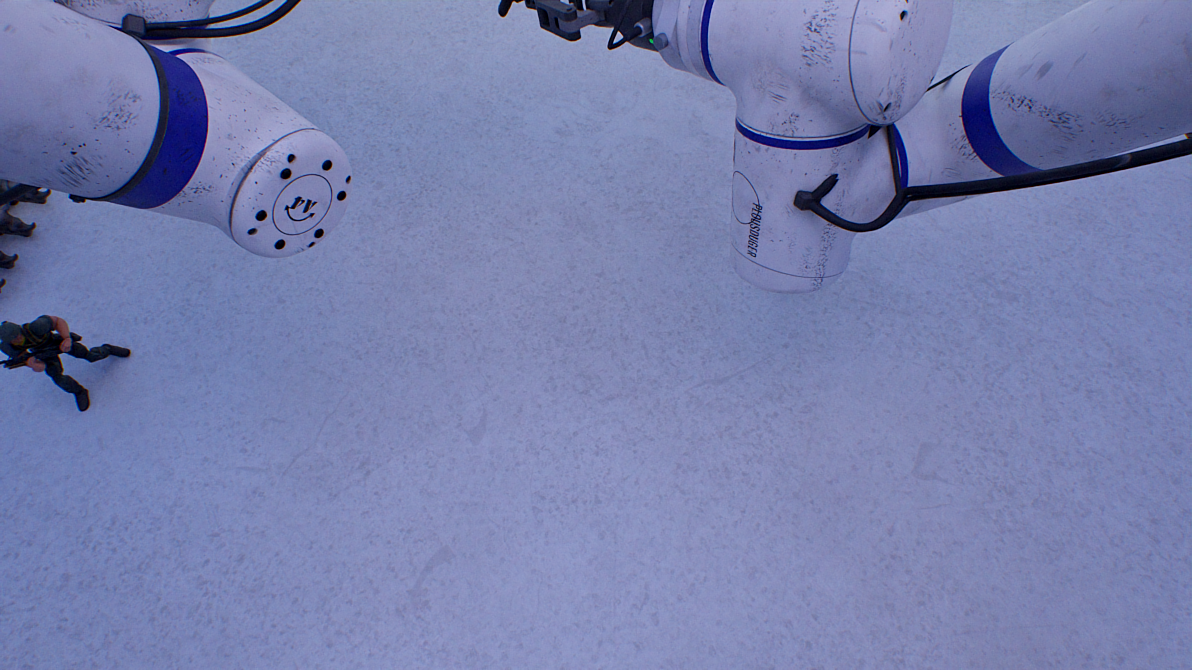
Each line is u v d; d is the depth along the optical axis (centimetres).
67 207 91.2
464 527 71.3
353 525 71.1
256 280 86.2
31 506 71.1
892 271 89.8
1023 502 74.5
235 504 71.8
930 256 91.3
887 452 77.0
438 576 68.8
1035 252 92.2
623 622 67.1
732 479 74.8
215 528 70.5
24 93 35.2
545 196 94.6
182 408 77.1
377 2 115.3
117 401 77.3
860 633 67.2
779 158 54.1
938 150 56.6
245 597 67.2
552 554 70.2
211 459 74.2
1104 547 72.3
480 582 68.6
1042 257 91.8
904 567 70.6
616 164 98.1
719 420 78.3
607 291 86.9
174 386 78.5
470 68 107.5
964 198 61.5
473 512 72.1
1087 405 80.7
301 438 75.7
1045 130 48.3
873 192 56.8
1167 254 92.7
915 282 89.1
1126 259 92.0
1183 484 76.1
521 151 98.8
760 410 79.1
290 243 53.3
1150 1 40.2
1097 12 43.8
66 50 36.9
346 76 105.8
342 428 76.5
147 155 41.7
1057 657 66.7
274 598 67.3
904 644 66.9
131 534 70.0
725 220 93.4
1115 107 43.5
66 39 37.0
